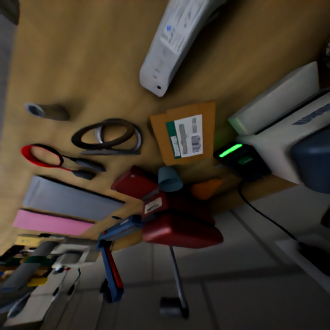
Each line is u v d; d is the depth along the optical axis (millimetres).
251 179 242
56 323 531
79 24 118
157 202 236
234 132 218
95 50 132
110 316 359
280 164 179
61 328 482
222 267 251
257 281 203
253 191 303
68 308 547
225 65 149
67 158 235
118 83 155
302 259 181
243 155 193
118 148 227
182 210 220
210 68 150
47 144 211
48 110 145
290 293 173
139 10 115
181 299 173
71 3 110
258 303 186
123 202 360
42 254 529
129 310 330
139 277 386
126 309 338
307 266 174
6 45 616
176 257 342
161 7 114
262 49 140
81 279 655
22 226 416
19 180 271
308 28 131
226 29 127
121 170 269
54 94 159
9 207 349
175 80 156
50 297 782
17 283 431
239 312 193
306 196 235
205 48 137
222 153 220
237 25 126
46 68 140
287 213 238
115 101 169
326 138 112
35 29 119
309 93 157
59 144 212
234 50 139
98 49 132
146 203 271
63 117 169
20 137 198
